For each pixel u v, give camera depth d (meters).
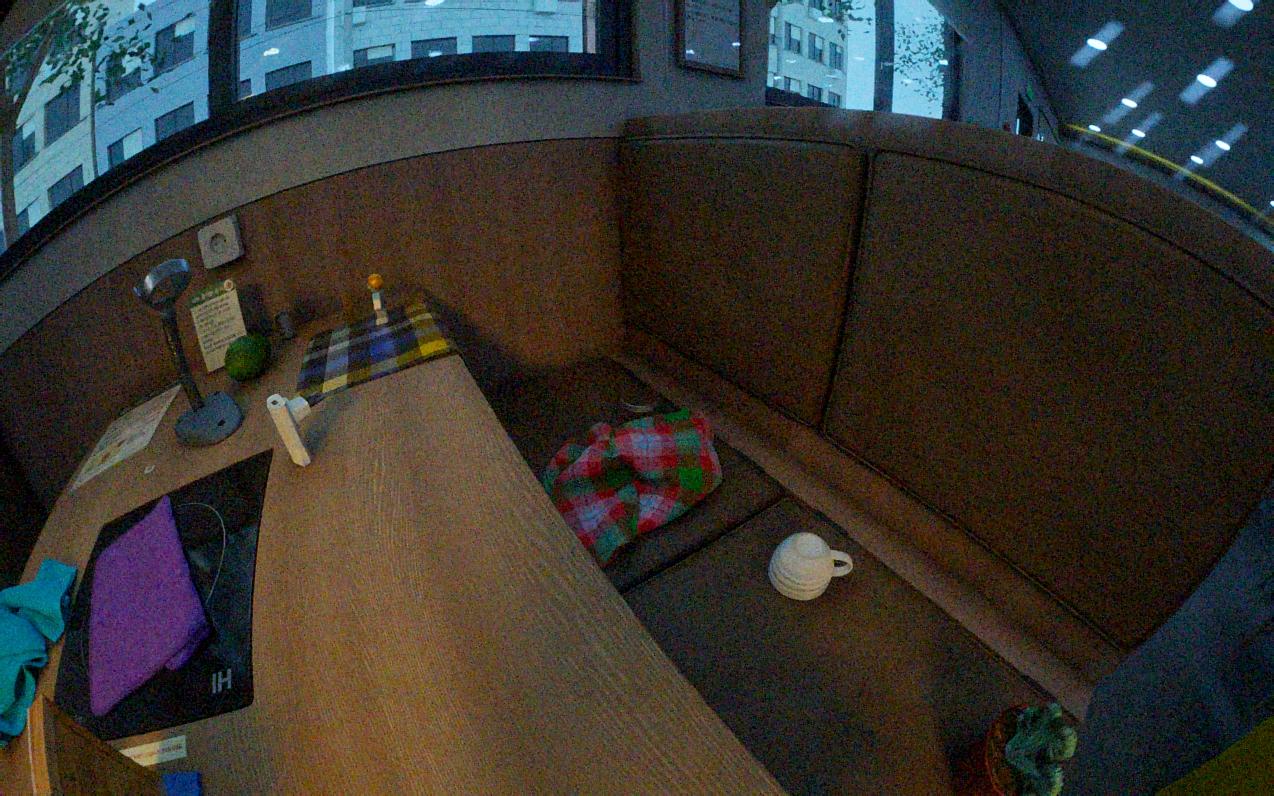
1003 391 0.395
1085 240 0.254
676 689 0.193
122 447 0.332
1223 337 0.140
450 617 0.223
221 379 0.502
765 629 0.513
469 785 0.144
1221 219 0.114
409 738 0.159
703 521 0.675
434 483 0.320
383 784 0.135
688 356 0.991
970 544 0.517
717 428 0.889
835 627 0.501
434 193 0.746
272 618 0.199
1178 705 0.385
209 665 0.155
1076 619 0.363
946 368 0.451
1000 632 0.451
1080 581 0.335
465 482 0.322
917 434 0.513
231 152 0.445
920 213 0.413
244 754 0.120
